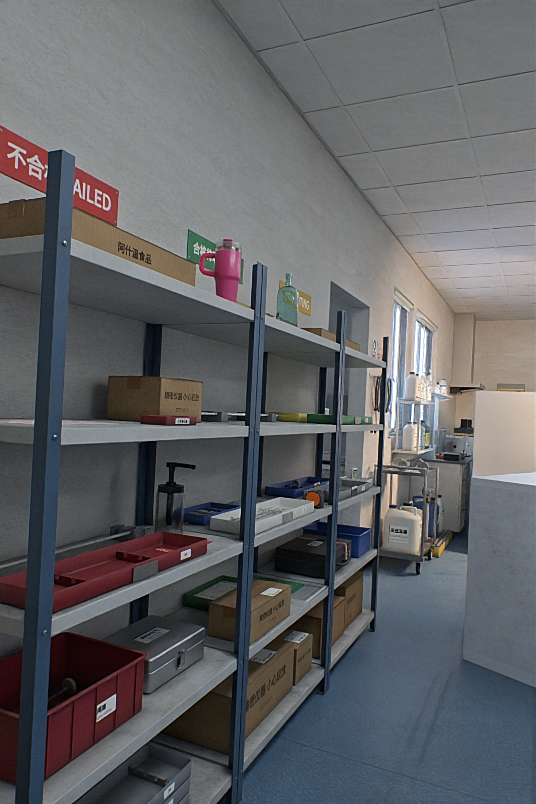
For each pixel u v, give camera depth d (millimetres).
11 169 1550
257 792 2008
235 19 2533
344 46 2683
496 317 9532
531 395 5497
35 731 1126
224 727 2019
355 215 4344
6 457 1577
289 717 2509
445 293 7887
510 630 3013
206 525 2148
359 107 3210
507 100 3068
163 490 1836
